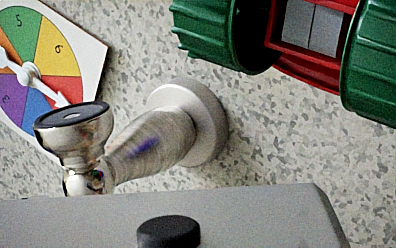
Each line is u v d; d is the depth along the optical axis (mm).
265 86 366
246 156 388
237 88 376
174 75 397
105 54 414
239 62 253
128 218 75
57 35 430
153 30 394
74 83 437
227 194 79
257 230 69
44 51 442
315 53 249
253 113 376
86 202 80
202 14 245
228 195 79
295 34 249
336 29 240
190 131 377
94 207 78
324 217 71
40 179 496
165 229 66
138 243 66
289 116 364
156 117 367
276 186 81
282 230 69
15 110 477
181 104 385
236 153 391
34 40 443
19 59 457
